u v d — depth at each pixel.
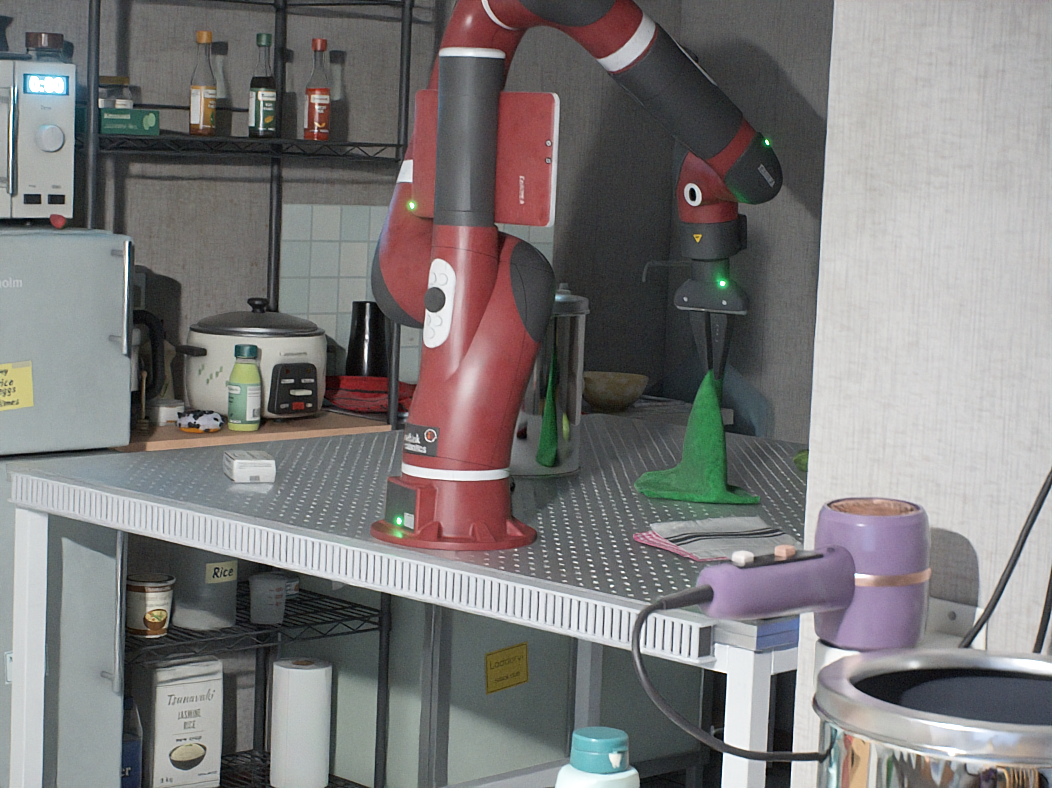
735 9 5.308
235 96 4.607
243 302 4.672
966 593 1.859
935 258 1.866
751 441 4.137
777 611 1.690
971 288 1.843
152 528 3.243
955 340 1.856
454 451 2.976
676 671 4.879
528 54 5.117
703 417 3.469
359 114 4.820
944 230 1.859
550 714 4.642
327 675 4.497
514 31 3.243
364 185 4.848
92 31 3.900
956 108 1.846
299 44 4.699
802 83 5.180
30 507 3.504
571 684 4.665
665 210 5.457
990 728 1.448
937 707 1.670
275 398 4.319
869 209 1.911
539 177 2.937
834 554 1.736
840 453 1.943
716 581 1.649
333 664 4.651
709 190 3.369
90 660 3.801
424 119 3.083
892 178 1.893
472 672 4.488
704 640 2.603
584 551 2.985
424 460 2.989
